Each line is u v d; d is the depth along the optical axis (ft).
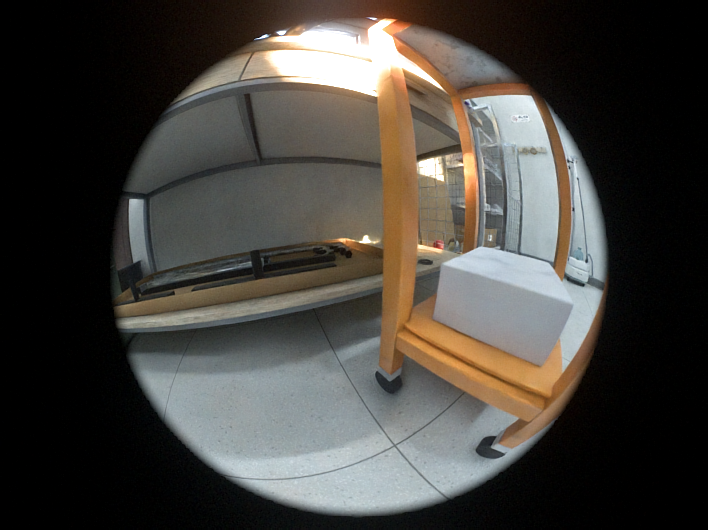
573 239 2.207
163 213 1.518
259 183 2.465
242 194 2.371
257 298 1.129
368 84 0.754
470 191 1.252
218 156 1.424
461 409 0.759
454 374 0.547
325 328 1.908
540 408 0.165
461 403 0.810
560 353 0.319
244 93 0.488
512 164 3.933
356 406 0.943
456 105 0.951
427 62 0.513
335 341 1.686
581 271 1.592
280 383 1.093
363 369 1.309
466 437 0.516
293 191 2.810
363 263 1.474
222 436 0.424
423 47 0.361
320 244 2.821
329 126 1.480
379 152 2.427
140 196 0.799
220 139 1.055
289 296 1.178
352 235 3.612
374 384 1.143
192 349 1.151
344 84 0.698
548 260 3.464
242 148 1.501
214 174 1.959
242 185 2.319
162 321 0.603
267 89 0.547
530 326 0.398
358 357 1.457
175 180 1.368
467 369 0.522
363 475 0.400
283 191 2.724
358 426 0.775
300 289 1.278
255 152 1.670
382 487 0.300
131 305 0.409
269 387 1.028
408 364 1.324
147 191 0.912
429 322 0.832
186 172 1.338
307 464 0.449
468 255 0.908
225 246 2.459
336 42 0.390
